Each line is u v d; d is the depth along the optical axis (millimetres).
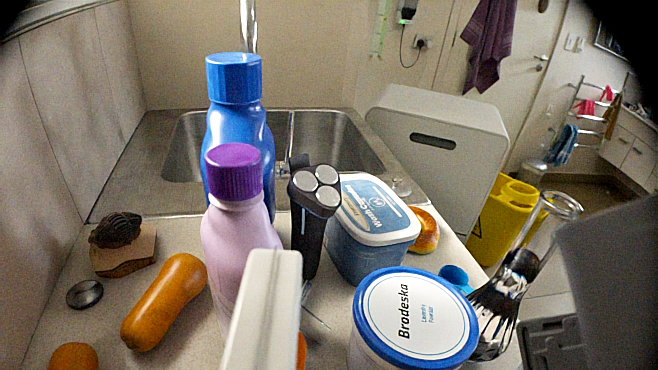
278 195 623
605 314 81
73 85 483
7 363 306
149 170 664
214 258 249
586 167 2753
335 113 1007
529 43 1926
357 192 467
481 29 1791
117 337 373
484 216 1727
